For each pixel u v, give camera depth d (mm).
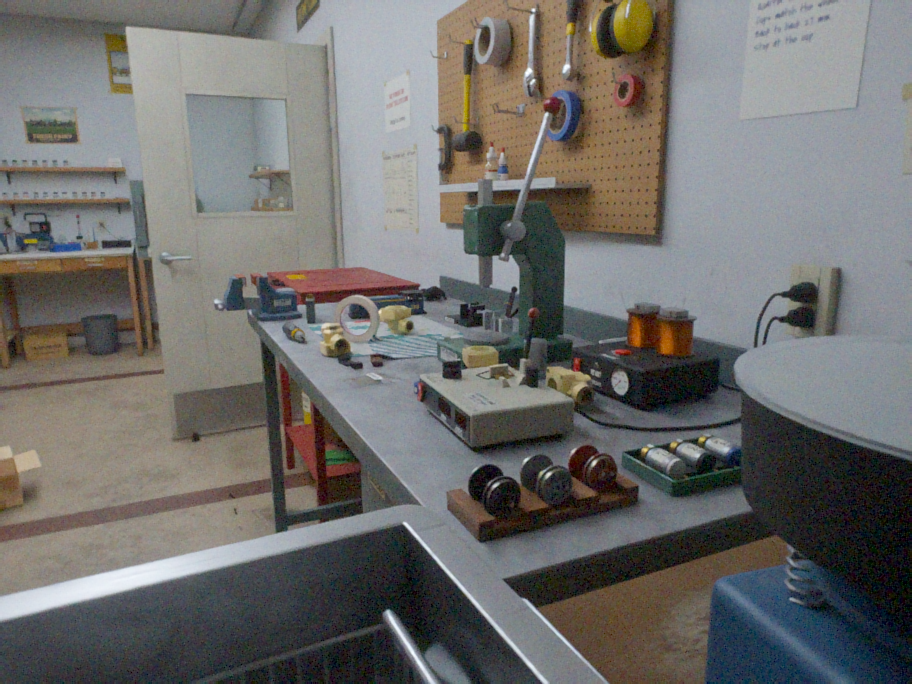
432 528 270
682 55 1225
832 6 952
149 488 2887
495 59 1745
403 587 282
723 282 1190
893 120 891
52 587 232
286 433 3028
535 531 666
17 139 5359
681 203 1265
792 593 389
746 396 345
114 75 5550
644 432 943
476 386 982
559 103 1239
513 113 1726
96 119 5558
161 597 236
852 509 271
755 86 1084
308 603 263
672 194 1284
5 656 217
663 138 1285
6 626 216
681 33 1222
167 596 237
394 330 1660
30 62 5297
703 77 1184
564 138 1511
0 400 4238
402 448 895
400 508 288
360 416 1031
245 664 243
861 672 324
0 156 5334
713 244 1202
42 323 5682
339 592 268
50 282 5648
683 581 575
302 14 3915
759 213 1104
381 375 1274
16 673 220
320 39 3539
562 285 1367
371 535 270
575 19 1445
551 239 1338
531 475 722
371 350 1483
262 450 3313
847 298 977
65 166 5453
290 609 260
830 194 985
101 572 2231
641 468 784
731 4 1113
